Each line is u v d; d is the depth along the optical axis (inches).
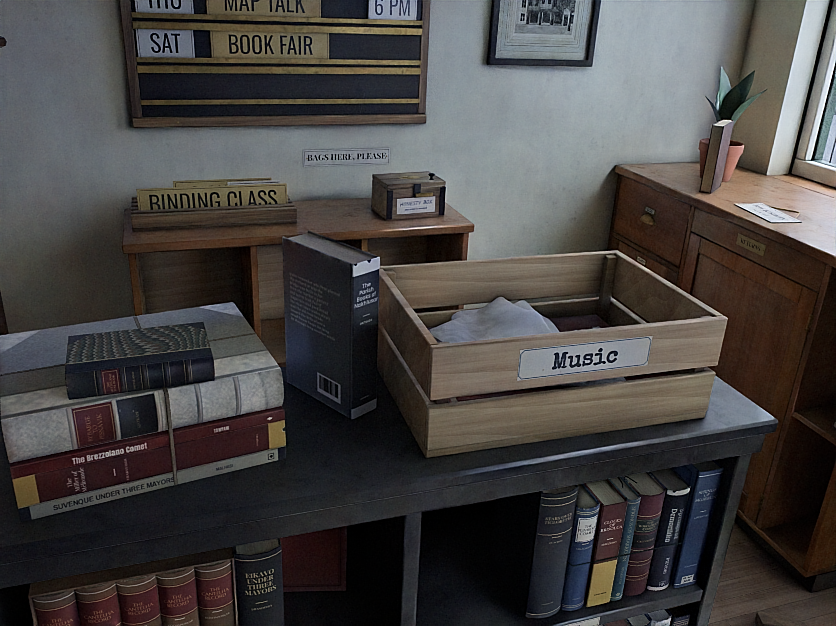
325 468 35.27
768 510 92.96
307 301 39.12
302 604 43.75
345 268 36.26
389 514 35.47
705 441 39.81
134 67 88.43
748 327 92.98
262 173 99.00
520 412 36.83
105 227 95.48
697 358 38.89
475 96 104.02
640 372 38.12
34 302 96.35
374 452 36.62
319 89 96.47
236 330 37.71
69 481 31.29
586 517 41.47
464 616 43.43
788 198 100.18
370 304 37.51
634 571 44.68
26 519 31.07
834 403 88.96
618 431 39.27
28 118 88.05
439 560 47.52
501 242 114.34
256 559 35.12
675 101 114.24
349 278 36.29
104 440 31.56
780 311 87.86
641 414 39.27
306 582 44.37
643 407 39.12
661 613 47.64
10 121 87.59
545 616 43.56
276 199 93.16
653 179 107.01
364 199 102.95
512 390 38.24
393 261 108.61
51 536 30.36
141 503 32.44
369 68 96.75
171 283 99.72
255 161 98.11
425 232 92.91
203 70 90.70
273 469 35.03
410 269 43.50
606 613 44.14
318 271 37.79
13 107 87.13
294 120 96.54
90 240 95.52
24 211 91.80
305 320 39.70
